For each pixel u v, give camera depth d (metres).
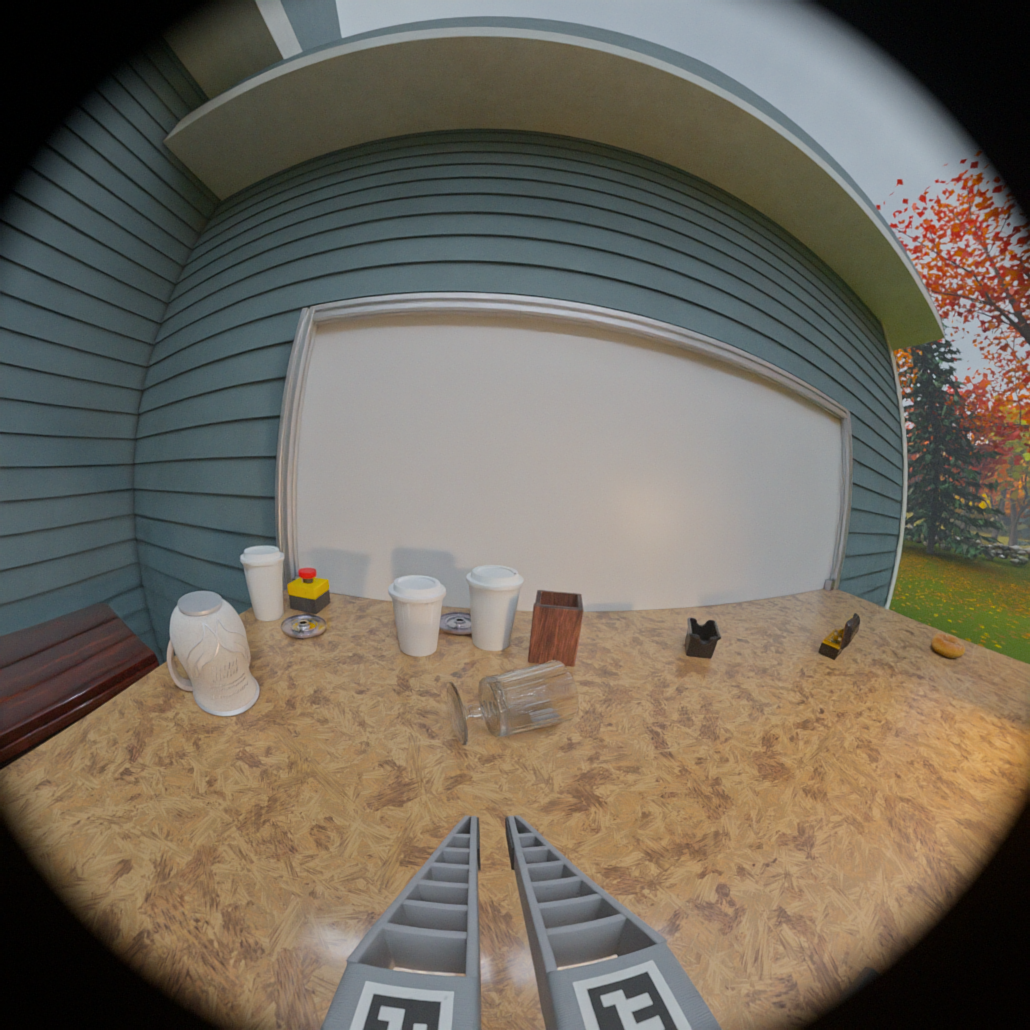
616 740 0.298
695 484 0.690
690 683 0.400
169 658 0.197
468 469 0.662
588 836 0.165
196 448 0.641
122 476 0.546
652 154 0.575
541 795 0.221
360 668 0.409
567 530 0.685
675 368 0.660
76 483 0.286
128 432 0.547
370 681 0.383
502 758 0.274
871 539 0.827
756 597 0.737
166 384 0.601
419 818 0.179
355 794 0.188
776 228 0.647
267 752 0.195
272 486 0.673
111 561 0.475
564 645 0.468
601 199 0.630
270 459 0.672
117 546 0.521
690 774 0.220
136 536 0.637
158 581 0.669
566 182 0.614
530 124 0.527
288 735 0.235
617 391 0.660
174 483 0.642
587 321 0.611
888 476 0.801
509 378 0.646
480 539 0.677
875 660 0.266
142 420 0.599
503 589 0.490
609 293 0.671
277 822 0.115
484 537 0.677
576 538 0.688
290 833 0.110
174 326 0.566
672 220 0.645
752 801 0.147
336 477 0.648
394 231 0.616
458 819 0.185
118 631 0.265
